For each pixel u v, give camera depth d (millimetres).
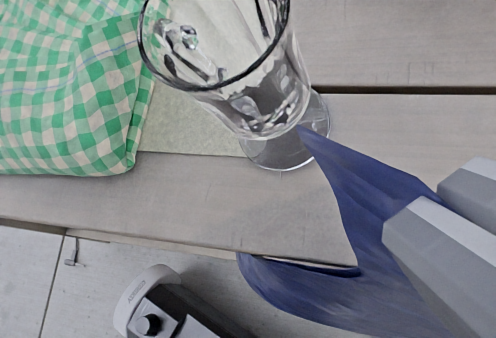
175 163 334
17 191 378
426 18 299
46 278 1385
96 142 310
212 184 319
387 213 94
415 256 56
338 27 319
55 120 316
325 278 250
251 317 1144
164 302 1019
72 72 319
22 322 1372
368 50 306
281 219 296
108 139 311
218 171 320
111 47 302
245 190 310
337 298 307
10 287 1422
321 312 387
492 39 281
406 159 279
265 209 301
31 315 1368
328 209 287
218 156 324
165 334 985
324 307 362
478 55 281
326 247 281
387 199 85
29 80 335
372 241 129
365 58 306
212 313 1054
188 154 332
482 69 278
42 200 367
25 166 352
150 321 971
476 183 60
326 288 287
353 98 301
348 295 272
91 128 307
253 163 313
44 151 324
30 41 358
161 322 996
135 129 334
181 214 321
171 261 1259
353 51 310
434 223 58
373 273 173
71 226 353
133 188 341
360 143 292
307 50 322
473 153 267
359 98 300
